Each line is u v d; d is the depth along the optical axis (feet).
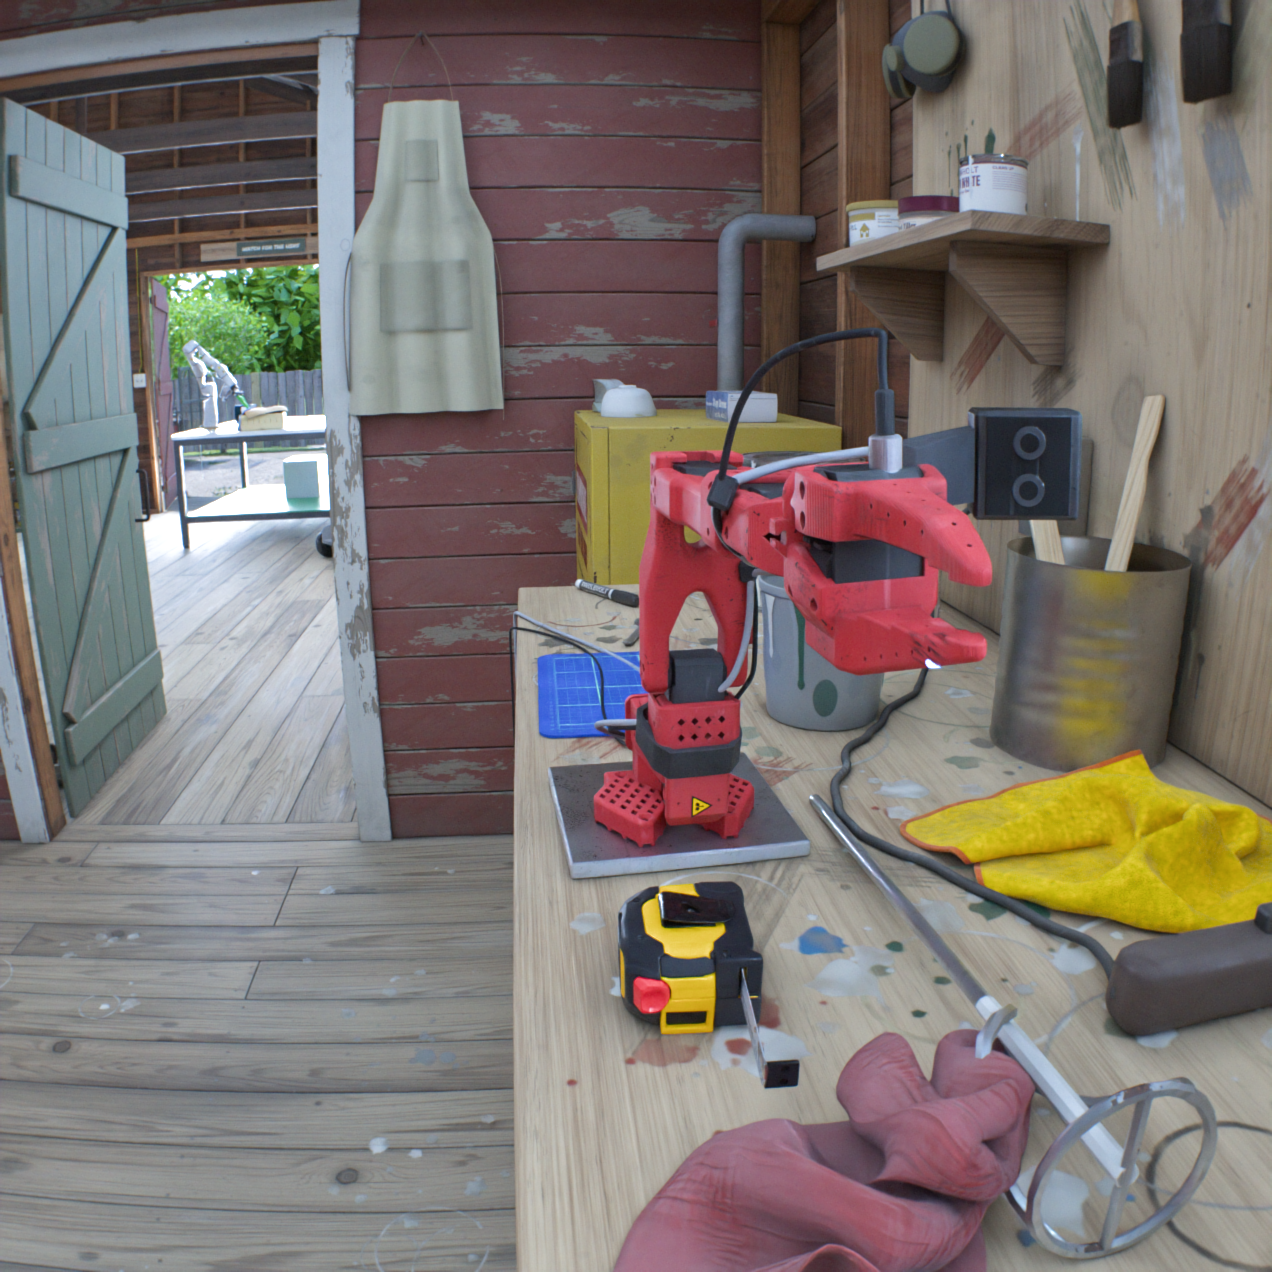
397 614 7.887
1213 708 2.448
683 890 1.693
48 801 8.017
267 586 17.984
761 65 7.073
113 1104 4.942
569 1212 1.152
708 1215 1.116
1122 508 2.706
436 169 6.842
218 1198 4.367
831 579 1.054
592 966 1.706
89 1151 4.553
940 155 3.974
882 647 0.993
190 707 11.529
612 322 7.496
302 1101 5.154
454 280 7.023
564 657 3.484
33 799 7.833
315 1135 4.895
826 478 1.040
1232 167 2.172
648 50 6.958
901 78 3.922
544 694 3.102
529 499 7.780
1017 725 2.581
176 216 22.787
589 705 3.004
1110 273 2.812
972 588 3.991
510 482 7.726
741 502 1.262
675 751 1.913
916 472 1.041
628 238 7.343
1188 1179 1.029
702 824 2.142
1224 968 1.404
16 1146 4.489
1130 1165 0.996
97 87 11.633
